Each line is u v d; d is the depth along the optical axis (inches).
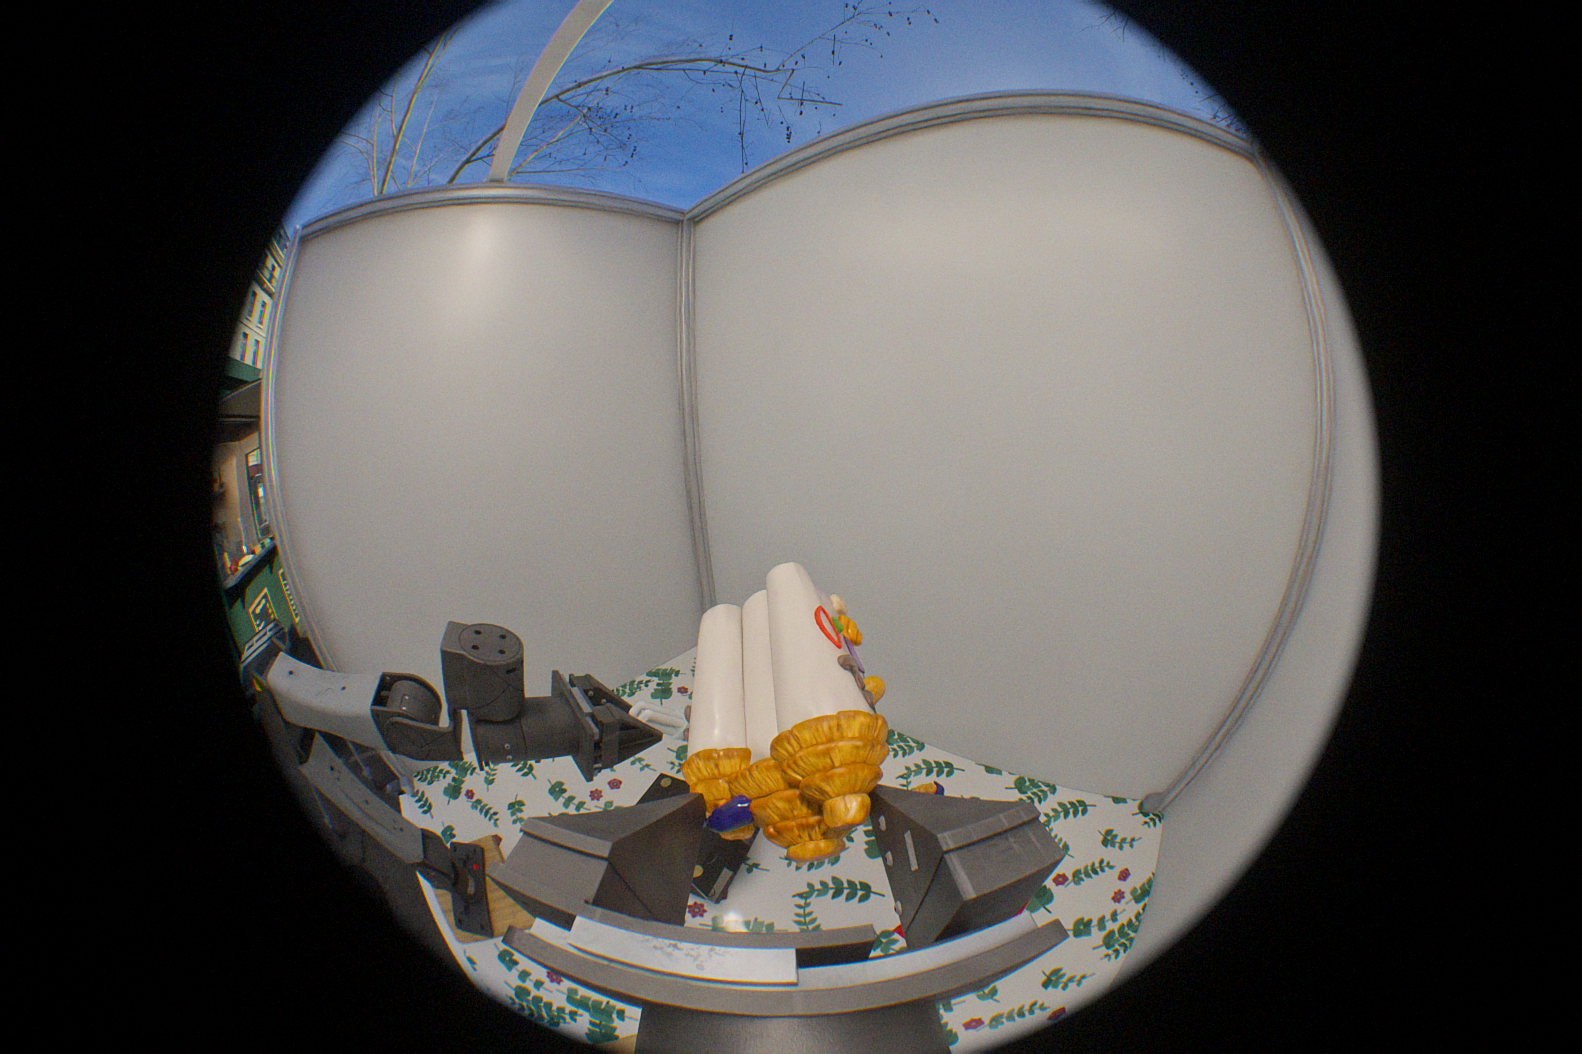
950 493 17.97
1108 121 5.59
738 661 7.63
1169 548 10.67
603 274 21.76
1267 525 6.24
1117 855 7.52
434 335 13.37
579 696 10.70
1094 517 13.23
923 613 20.43
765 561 28.52
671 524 31.01
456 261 12.82
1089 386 12.22
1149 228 7.48
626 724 11.75
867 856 13.78
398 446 12.87
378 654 11.20
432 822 8.04
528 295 17.89
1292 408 4.11
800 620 6.86
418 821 7.18
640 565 29.03
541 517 21.92
